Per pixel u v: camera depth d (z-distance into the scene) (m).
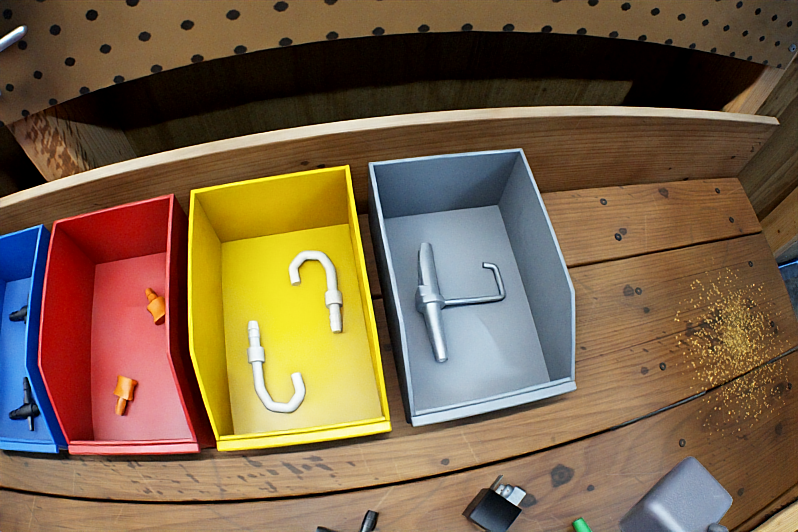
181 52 0.219
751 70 0.326
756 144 0.403
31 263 0.321
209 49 0.224
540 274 0.336
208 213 0.330
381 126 0.311
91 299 0.336
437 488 0.306
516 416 0.331
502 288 0.364
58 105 0.244
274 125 0.421
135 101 0.344
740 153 0.417
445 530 0.292
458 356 0.345
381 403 0.300
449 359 0.343
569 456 0.319
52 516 0.255
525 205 0.345
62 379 0.265
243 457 0.304
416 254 0.378
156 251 0.358
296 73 0.370
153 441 0.264
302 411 0.319
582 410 0.335
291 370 0.331
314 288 0.360
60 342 0.273
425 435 0.322
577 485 0.309
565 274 0.297
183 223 0.320
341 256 0.373
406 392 0.294
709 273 0.397
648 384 0.346
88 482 0.276
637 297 0.380
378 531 0.289
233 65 0.344
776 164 0.668
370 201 0.346
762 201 0.812
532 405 0.336
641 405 0.338
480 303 0.364
